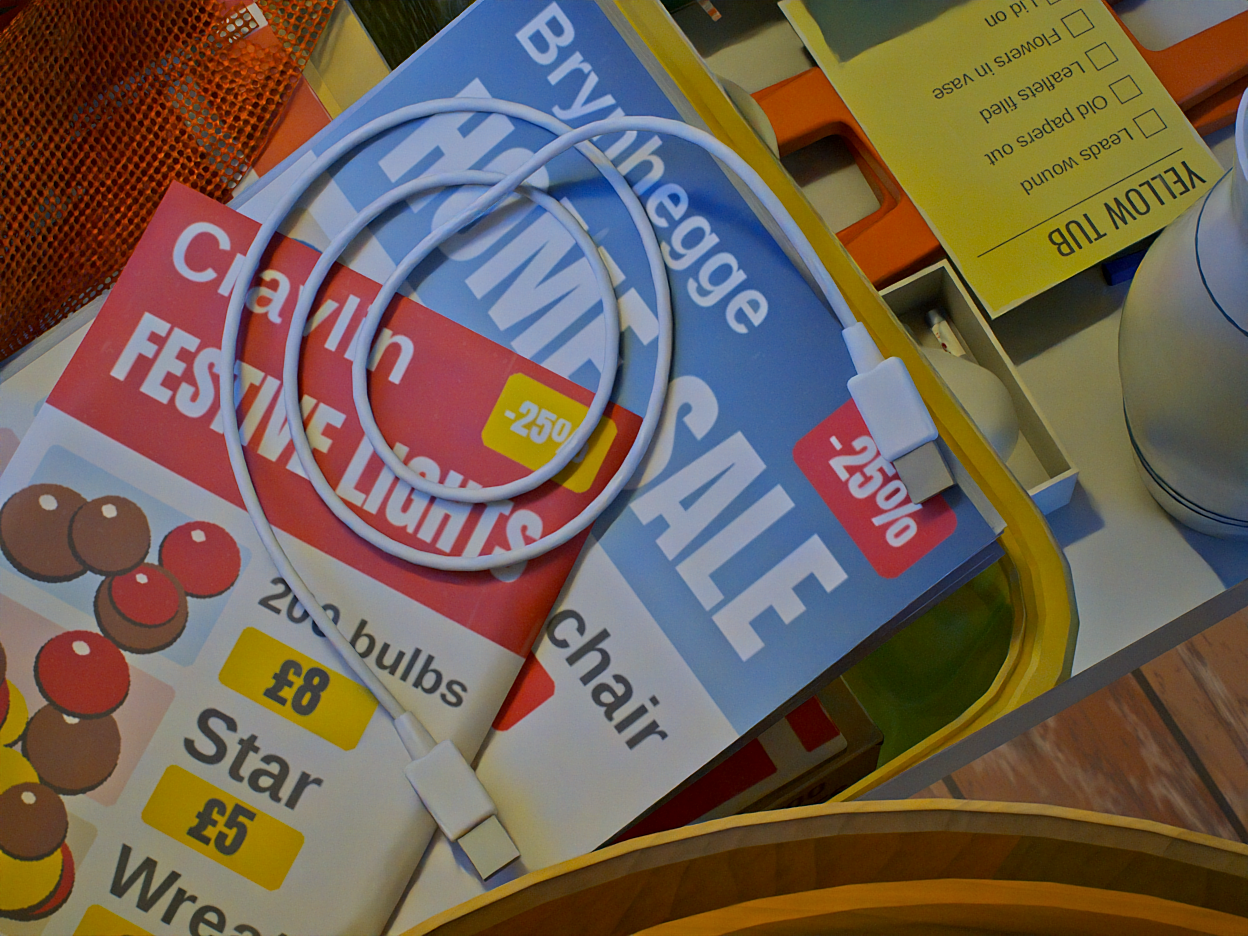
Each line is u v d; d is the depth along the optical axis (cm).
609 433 87.9
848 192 120.8
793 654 86.7
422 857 87.4
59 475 88.5
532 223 88.4
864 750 93.0
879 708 113.0
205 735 87.5
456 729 87.8
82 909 86.1
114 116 92.8
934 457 85.1
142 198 93.1
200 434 89.1
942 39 120.5
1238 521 111.9
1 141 88.9
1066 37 120.6
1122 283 119.4
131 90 93.4
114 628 87.9
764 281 86.8
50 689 87.4
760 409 86.8
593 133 86.2
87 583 88.1
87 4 95.1
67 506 88.4
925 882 52.6
